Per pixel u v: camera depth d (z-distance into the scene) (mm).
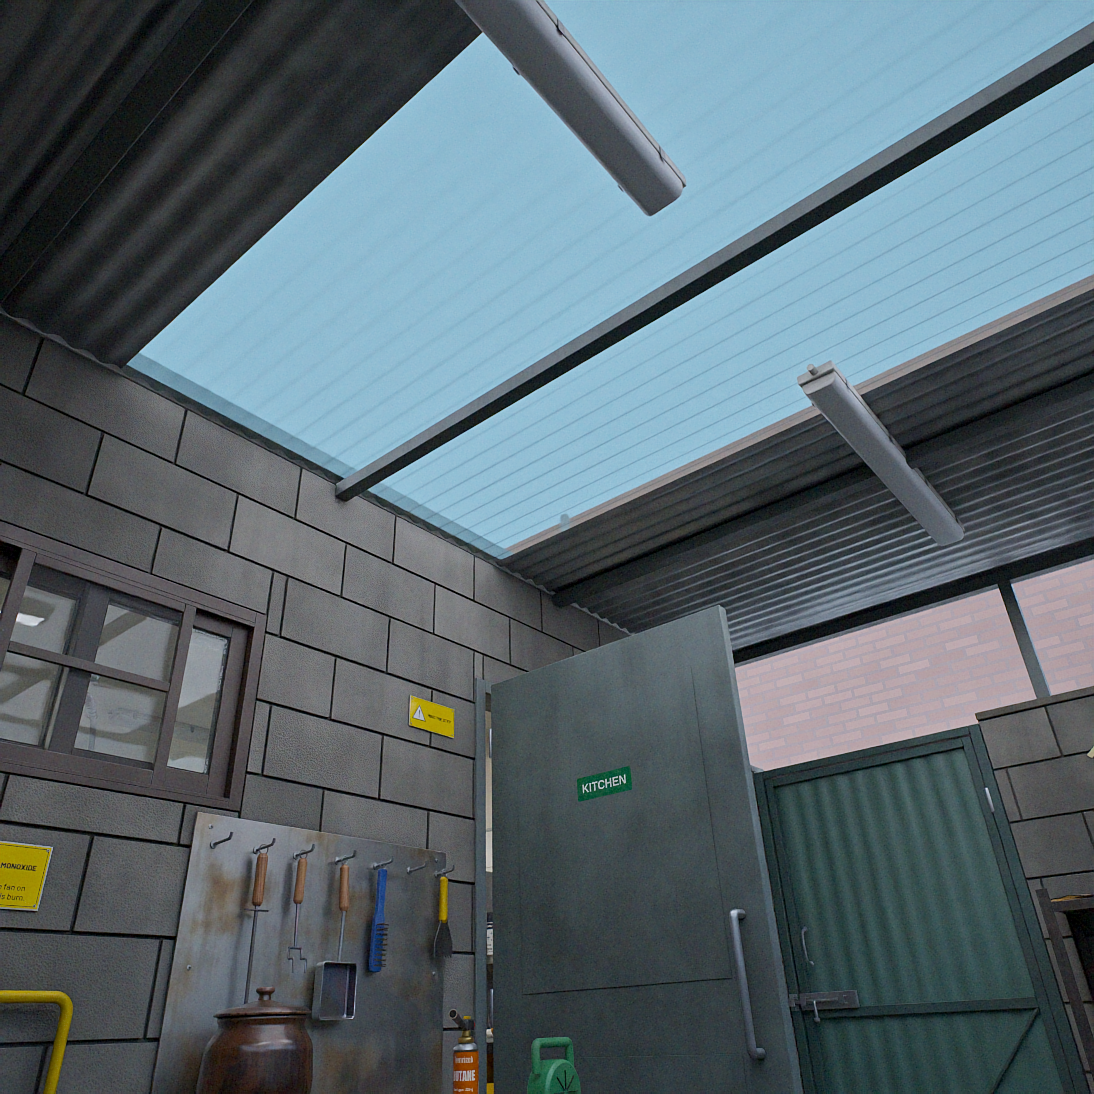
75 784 1874
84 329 2183
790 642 4076
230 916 2023
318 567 2635
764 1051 1960
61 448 2115
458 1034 2431
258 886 2060
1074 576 5471
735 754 2285
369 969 2244
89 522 2104
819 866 3604
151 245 1977
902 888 3363
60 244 1957
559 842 2551
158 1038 1830
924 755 3487
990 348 2401
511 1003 2456
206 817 2062
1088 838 3007
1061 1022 2869
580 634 3655
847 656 6264
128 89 1650
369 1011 2222
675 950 2190
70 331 2202
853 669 6198
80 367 2236
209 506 2398
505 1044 2419
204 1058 1740
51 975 1708
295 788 2296
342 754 2457
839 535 3276
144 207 1880
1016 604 3479
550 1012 2363
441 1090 2309
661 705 2494
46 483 2054
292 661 2434
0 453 1993
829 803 3677
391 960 2329
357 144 1776
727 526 3130
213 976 1943
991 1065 2972
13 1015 1637
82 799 1868
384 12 1543
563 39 1545
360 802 2447
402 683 2740
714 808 2267
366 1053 2174
